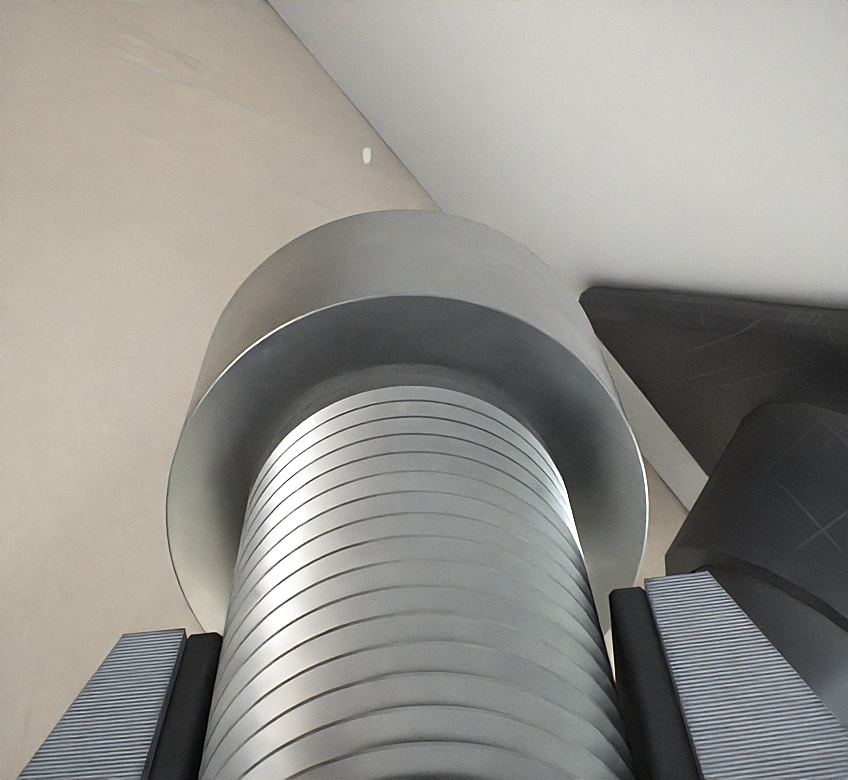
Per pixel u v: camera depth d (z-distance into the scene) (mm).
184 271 240
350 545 74
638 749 75
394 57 233
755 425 235
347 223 109
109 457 236
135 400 237
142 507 240
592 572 100
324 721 62
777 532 219
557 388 95
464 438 88
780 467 225
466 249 104
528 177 238
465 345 94
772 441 229
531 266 108
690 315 231
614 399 96
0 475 226
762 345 223
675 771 67
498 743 60
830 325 210
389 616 67
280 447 93
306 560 76
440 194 262
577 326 103
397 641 67
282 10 242
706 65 187
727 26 179
